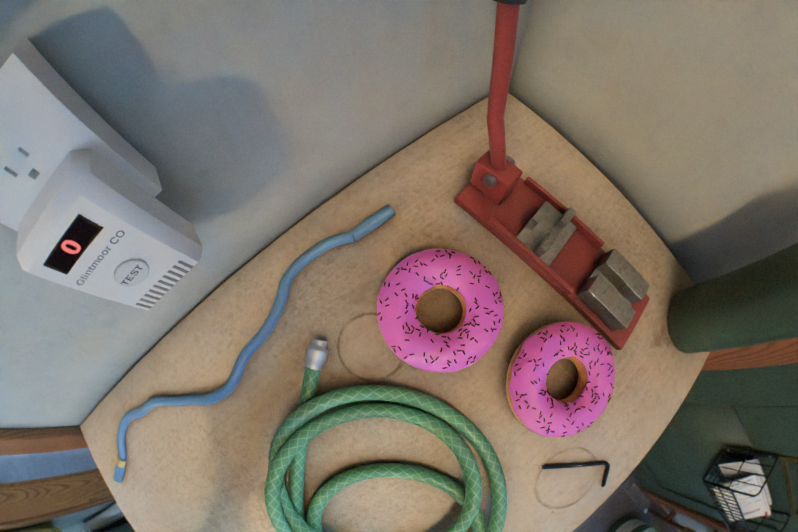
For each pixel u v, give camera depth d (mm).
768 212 151
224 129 169
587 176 315
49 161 70
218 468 223
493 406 243
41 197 68
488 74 323
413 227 300
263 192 244
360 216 306
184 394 248
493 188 277
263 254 296
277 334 270
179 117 137
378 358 261
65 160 72
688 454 452
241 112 168
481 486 200
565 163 321
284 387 253
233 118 167
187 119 142
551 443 227
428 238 296
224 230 241
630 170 299
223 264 275
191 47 110
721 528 317
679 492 560
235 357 262
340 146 268
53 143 68
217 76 136
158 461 219
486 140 332
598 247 274
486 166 263
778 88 88
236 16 114
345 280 285
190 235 154
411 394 237
